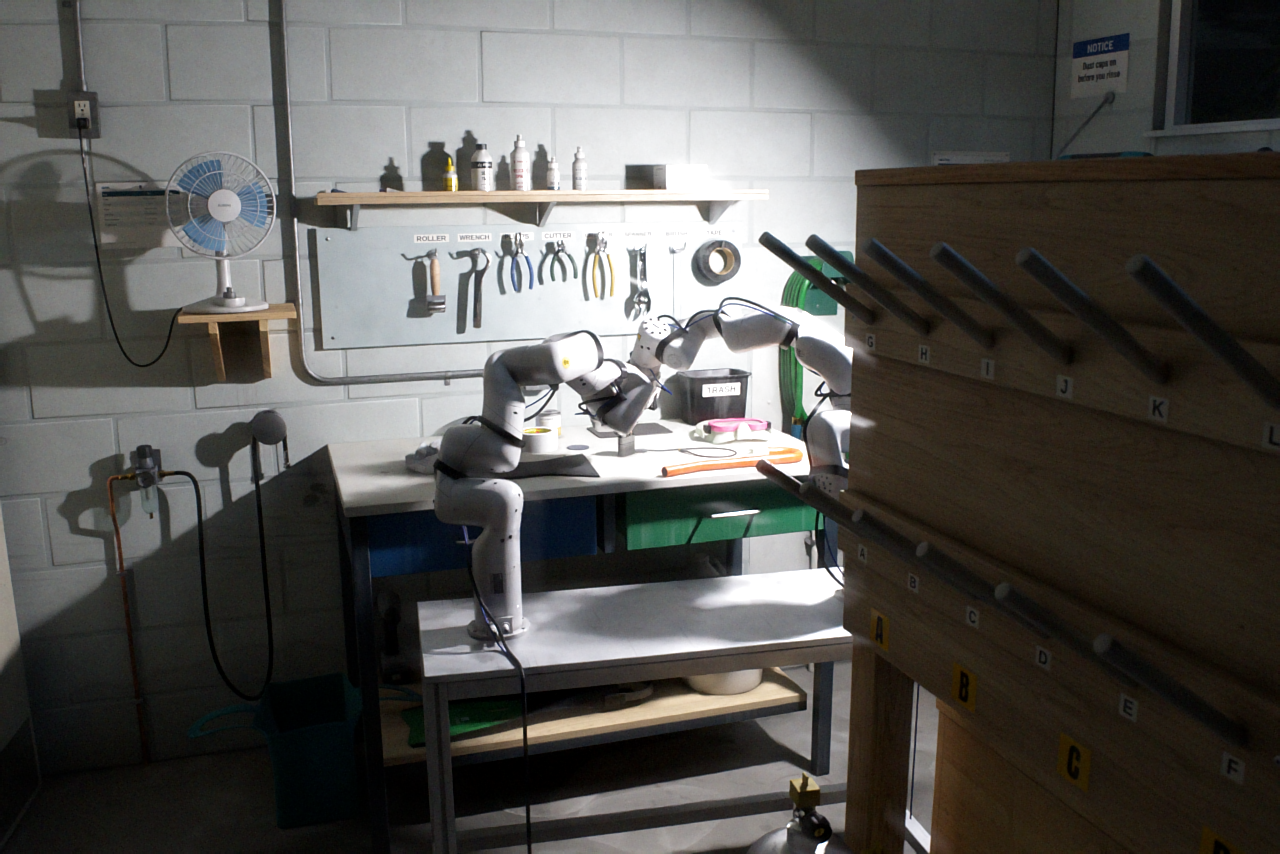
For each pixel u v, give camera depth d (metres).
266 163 2.883
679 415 3.401
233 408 2.982
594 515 2.658
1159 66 3.172
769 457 2.777
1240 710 0.931
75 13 2.649
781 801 2.646
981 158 3.547
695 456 2.888
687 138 3.234
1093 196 1.088
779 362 3.469
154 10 2.723
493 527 2.131
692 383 3.239
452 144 3.026
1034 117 3.590
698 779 3.009
